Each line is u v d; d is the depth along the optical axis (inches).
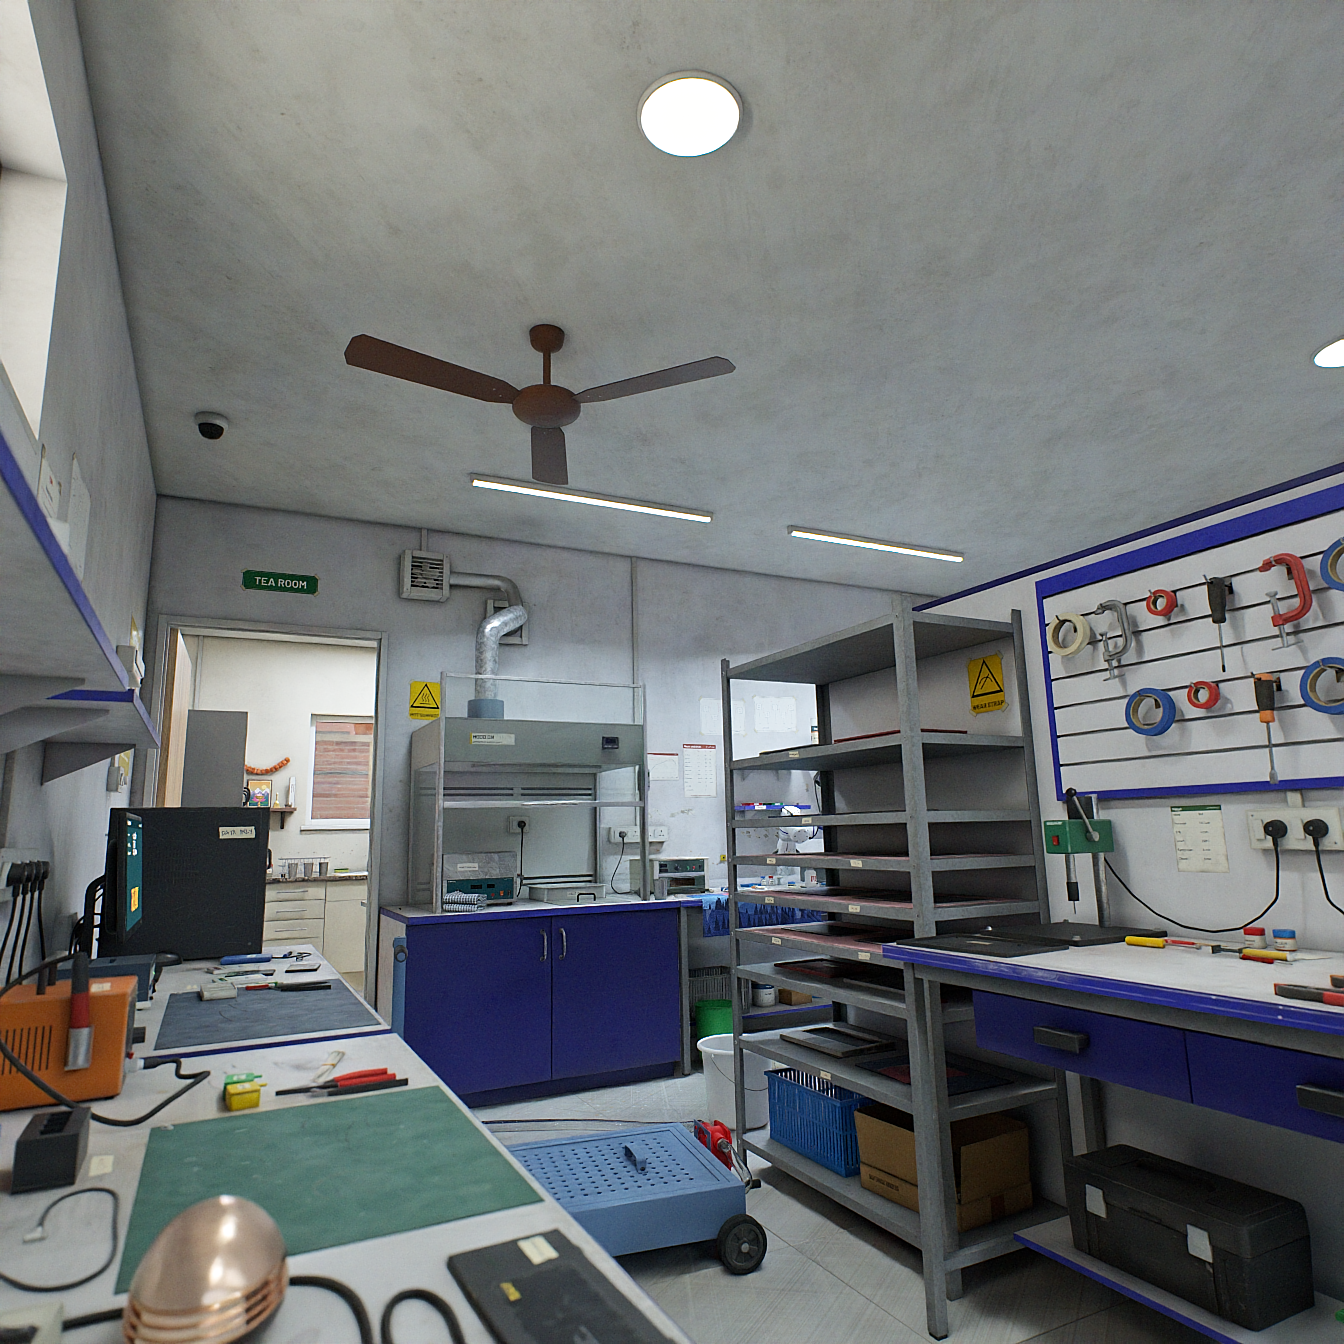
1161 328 110.64
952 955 72.05
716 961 188.82
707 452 143.62
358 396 122.84
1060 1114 88.68
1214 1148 76.37
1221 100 75.81
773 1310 78.33
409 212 87.02
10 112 59.65
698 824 192.52
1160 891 82.16
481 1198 29.35
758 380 121.06
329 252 92.65
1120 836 86.15
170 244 90.84
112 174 81.19
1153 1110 81.44
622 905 152.92
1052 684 93.40
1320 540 71.19
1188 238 93.67
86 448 82.08
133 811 91.15
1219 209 89.33
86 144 72.20
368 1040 53.19
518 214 87.66
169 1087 43.91
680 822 190.62
